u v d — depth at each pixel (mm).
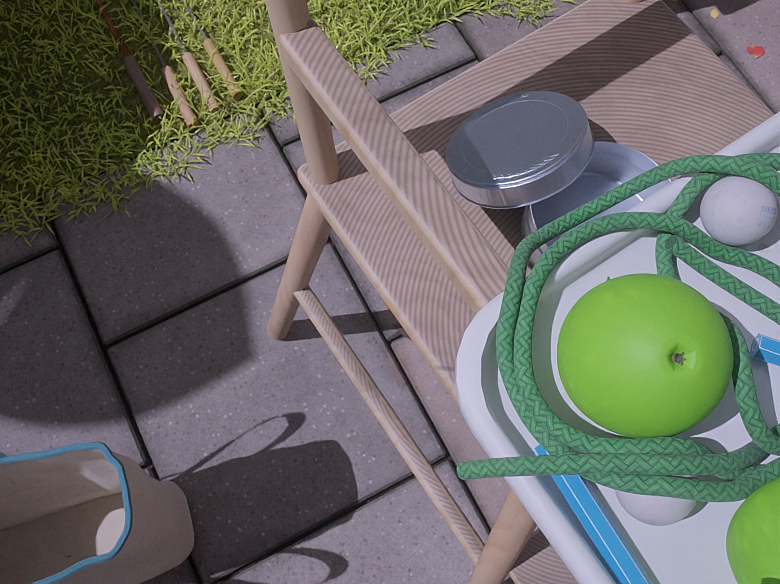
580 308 358
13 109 1341
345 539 1101
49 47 1403
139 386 1180
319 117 565
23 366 1191
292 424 1158
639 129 663
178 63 1389
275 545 1099
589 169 642
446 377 589
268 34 1395
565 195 640
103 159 1321
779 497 319
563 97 612
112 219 1279
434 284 613
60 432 1155
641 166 608
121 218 1280
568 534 356
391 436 876
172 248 1261
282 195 1294
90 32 1414
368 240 627
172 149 1326
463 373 384
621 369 328
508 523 656
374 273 618
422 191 443
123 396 1192
